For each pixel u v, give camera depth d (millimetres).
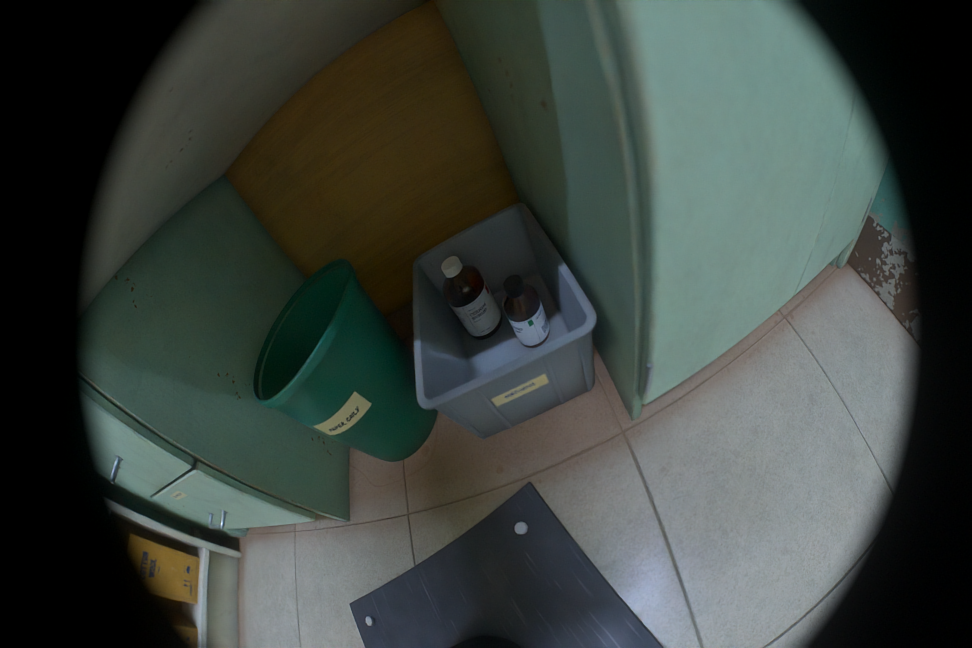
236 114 224
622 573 290
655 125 108
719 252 179
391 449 483
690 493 311
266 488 333
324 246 623
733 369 373
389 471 525
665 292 193
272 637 328
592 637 240
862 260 266
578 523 358
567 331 548
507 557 353
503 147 531
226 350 352
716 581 221
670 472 342
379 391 415
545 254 481
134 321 175
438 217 666
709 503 289
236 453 304
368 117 464
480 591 331
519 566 339
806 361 301
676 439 365
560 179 281
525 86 223
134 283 180
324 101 407
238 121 251
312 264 643
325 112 424
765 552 204
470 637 287
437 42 396
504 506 402
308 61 272
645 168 130
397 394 451
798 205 162
